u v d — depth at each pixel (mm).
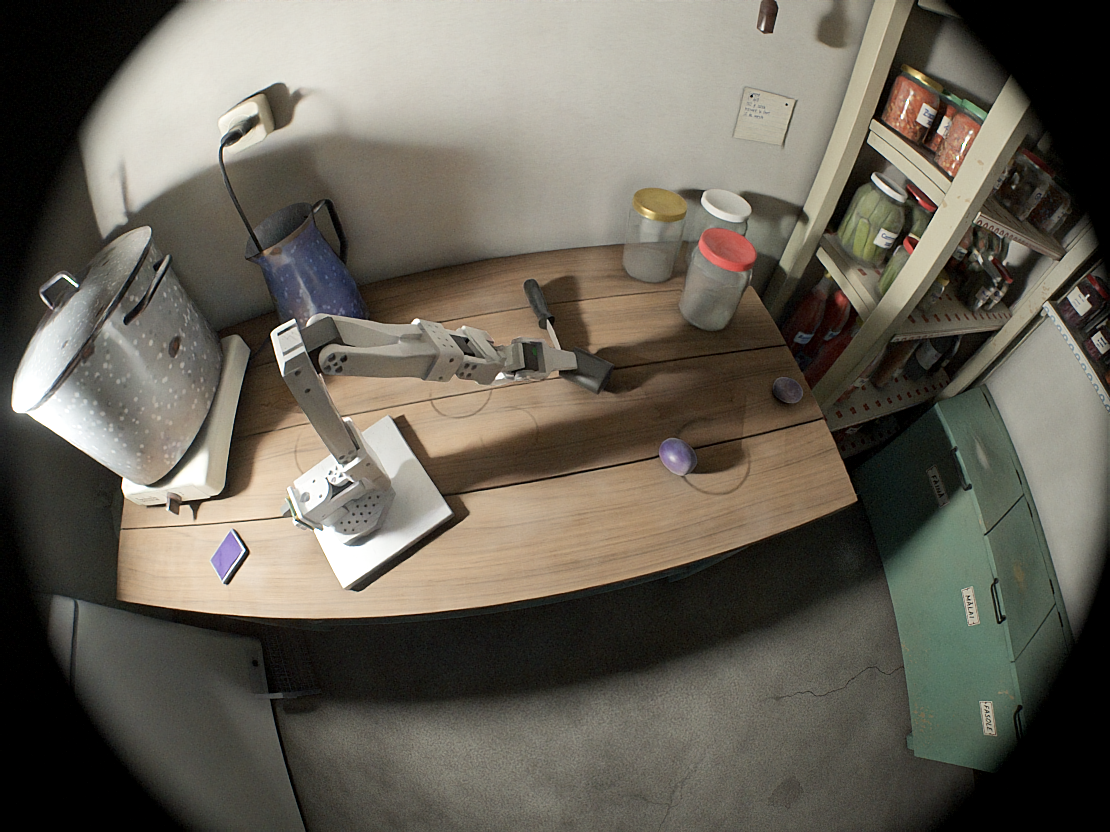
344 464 352
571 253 690
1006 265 668
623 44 382
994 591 567
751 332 612
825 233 687
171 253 432
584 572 437
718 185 621
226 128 296
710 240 513
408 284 653
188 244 439
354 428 379
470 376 388
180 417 367
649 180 600
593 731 944
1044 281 441
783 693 966
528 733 938
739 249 507
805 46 357
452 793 813
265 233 430
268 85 297
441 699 979
